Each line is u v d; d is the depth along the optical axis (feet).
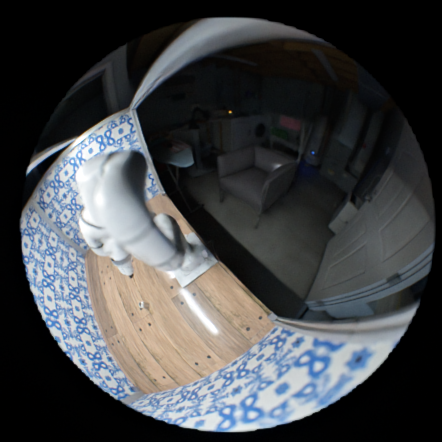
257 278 4.109
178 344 1.089
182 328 1.240
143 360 0.804
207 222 5.515
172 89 4.722
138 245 0.519
